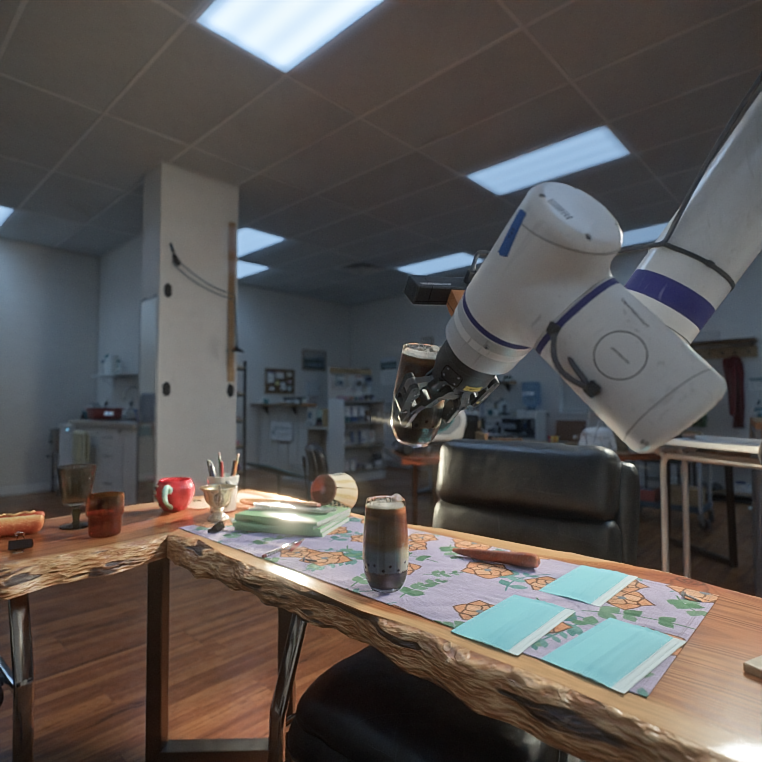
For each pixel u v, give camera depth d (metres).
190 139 3.766
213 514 1.311
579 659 0.594
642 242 6.173
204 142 3.810
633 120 3.519
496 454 1.320
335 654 2.164
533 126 3.599
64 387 6.413
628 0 2.467
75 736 1.626
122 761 1.512
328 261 7.006
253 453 8.392
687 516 2.146
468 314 0.542
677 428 0.425
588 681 0.552
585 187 4.617
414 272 7.577
